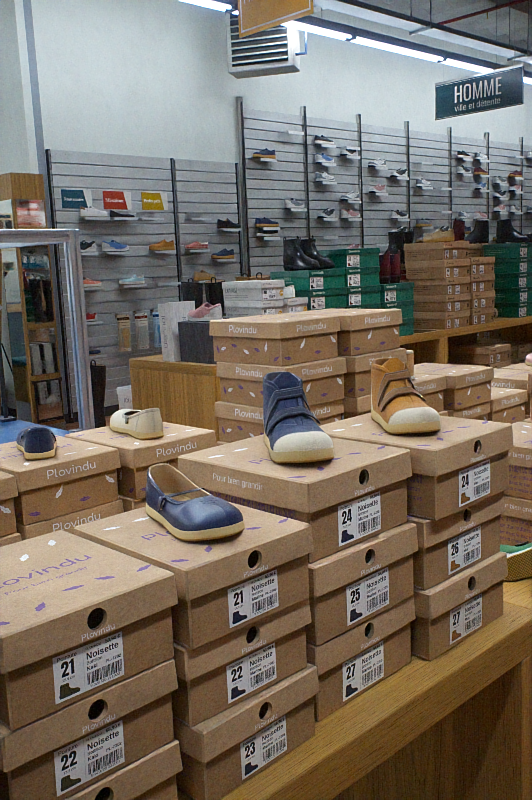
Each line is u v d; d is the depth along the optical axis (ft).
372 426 3.963
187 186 26.238
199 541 2.792
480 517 3.798
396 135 33.483
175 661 2.644
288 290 15.868
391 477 3.356
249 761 2.821
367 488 3.243
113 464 4.259
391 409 3.777
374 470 3.273
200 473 3.414
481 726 4.184
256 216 28.448
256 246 28.570
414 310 20.042
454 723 4.303
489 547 3.912
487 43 28.860
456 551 3.703
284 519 2.978
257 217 28.485
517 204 40.643
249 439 3.777
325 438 3.235
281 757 2.946
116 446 4.350
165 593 2.488
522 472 4.799
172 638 2.543
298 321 5.170
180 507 2.852
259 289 15.212
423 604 3.560
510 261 21.963
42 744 2.253
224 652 2.710
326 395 5.366
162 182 25.544
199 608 2.598
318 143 29.887
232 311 15.819
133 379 16.227
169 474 3.166
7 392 25.409
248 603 2.742
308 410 3.431
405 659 3.564
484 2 31.000
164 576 2.489
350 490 3.168
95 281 23.781
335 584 3.112
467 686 3.609
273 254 29.182
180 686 2.670
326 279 16.389
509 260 21.980
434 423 3.662
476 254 22.643
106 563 2.617
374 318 5.608
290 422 3.368
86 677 2.330
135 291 25.186
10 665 2.147
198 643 2.609
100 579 2.485
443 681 3.467
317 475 3.092
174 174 25.800
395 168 33.627
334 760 2.989
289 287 15.861
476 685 3.663
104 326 24.516
